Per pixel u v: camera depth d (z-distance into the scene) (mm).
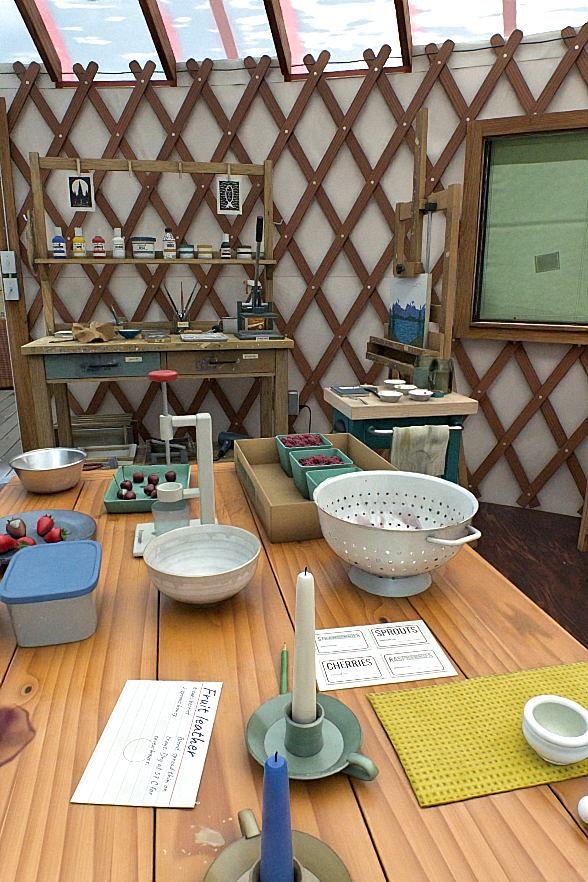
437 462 1828
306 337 3184
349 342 3111
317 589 767
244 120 2937
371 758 489
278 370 2635
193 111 2951
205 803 444
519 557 2468
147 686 576
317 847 391
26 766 475
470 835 416
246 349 2580
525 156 2593
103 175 3008
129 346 2442
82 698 558
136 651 633
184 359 2530
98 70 2909
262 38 2721
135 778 465
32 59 2847
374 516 873
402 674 594
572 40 2413
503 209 2692
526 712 489
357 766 469
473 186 2694
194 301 3177
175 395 3365
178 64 2885
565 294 2655
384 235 2946
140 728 520
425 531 670
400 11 2357
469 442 3065
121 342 2499
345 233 2956
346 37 2673
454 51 2602
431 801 443
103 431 3153
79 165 2652
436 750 493
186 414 3355
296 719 483
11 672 594
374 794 453
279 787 320
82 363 2442
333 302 3100
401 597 747
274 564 835
